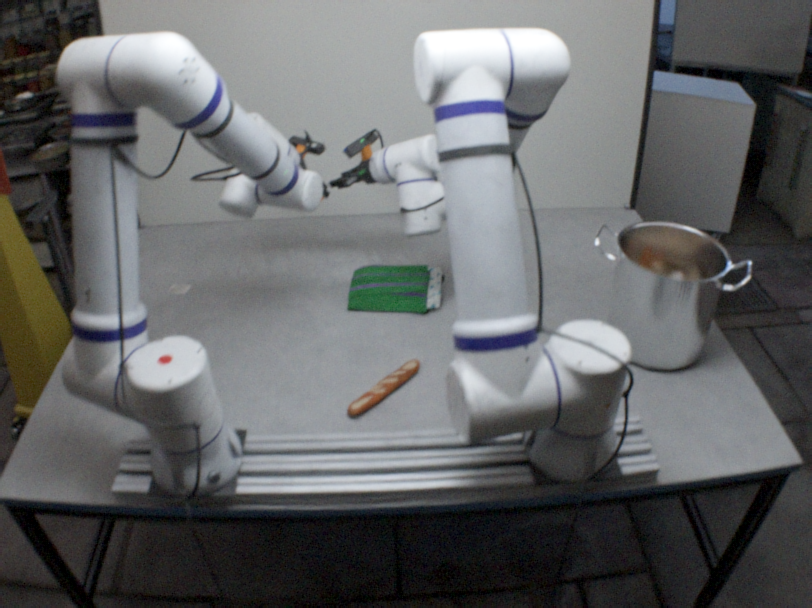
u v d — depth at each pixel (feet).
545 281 6.406
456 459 4.355
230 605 5.977
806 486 6.778
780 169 12.292
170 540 6.619
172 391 3.653
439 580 6.215
